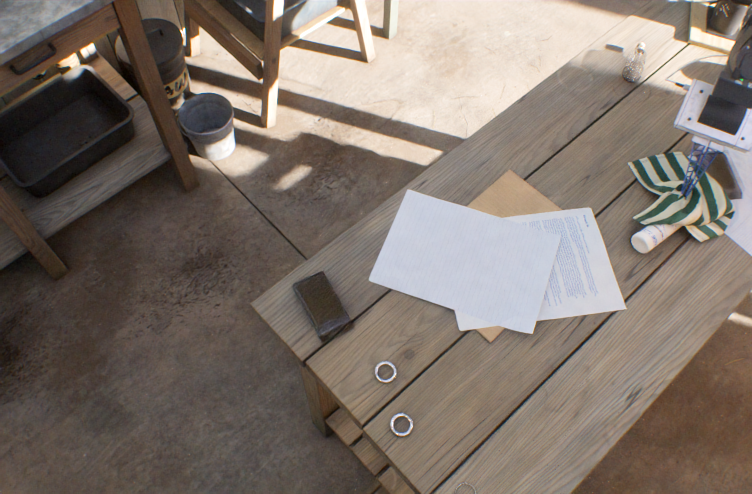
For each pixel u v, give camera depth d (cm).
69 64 212.9
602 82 140.8
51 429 185.6
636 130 134.8
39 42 147.8
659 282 118.5
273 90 225.2
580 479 101.9
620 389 108.9
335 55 256.3
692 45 147.1
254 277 210.2
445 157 130.3
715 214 122.5
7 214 174.8
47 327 200.1
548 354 111.4
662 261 120.6
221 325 202.1
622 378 109.8
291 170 230.2
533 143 132.5
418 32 263.4
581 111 136.8
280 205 223.2
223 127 216.9
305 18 220.8
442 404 106.8
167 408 189.6
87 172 203.3
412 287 116.2
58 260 201.7
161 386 192.6
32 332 199.2
